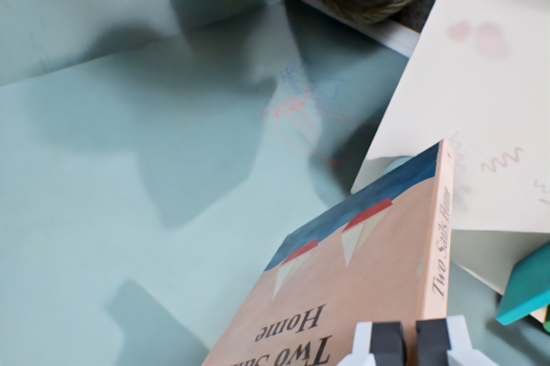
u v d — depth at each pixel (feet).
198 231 1.692
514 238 1.539
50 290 1.386
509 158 1.361
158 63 2.445
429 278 0.470
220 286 1.546
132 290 1.453
